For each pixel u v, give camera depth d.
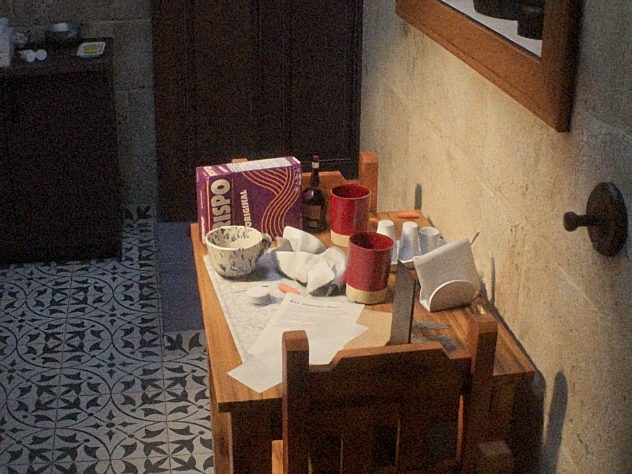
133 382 2.777
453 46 1.773
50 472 2.354
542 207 1.457
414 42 2.103
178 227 3.647
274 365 1.472
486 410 1.413
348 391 1.367
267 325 1.588
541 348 1.489
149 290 3.335
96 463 2.402
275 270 1.786
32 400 2.664
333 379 1.353
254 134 3.632
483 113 1.694
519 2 1.669
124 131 3.729
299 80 3.574
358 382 1.363
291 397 1.334
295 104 3.611
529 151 1.493
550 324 1.449
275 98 3.577
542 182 1.450
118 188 3.620
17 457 2.404
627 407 1.195
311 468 1.722
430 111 2.023
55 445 2.466
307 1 3.450
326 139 3.701
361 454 1.427
